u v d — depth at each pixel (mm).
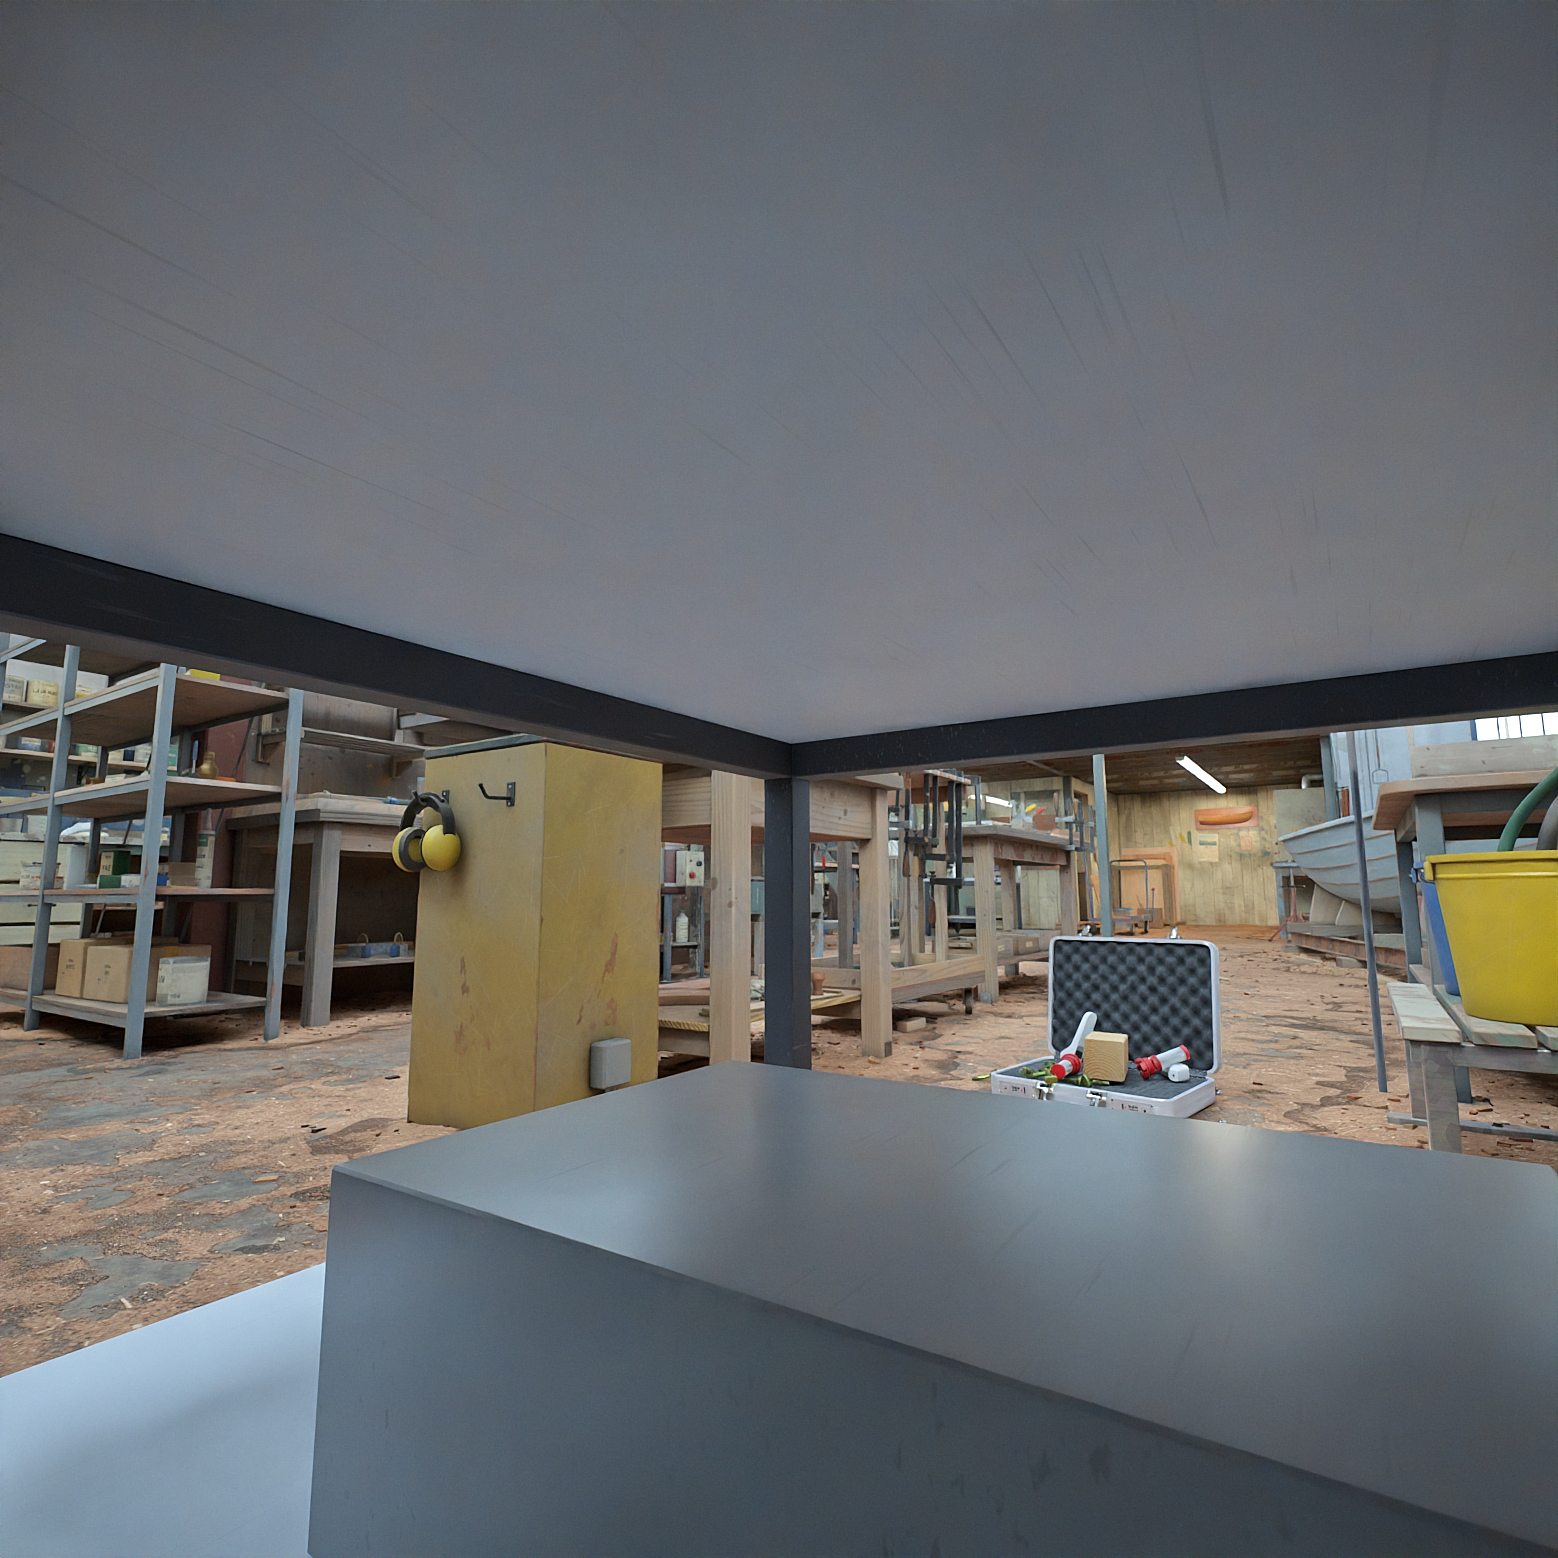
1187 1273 247
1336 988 4443
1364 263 260
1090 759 11022
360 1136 1727
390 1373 314
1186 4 184
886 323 287
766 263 259
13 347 298
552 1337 271
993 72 199
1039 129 214
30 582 456
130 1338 494
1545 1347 206
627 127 213
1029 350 301
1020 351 302
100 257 256
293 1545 335
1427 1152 361
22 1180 1478
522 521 437
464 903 1799
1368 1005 3757
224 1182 1464
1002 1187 320
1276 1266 251
